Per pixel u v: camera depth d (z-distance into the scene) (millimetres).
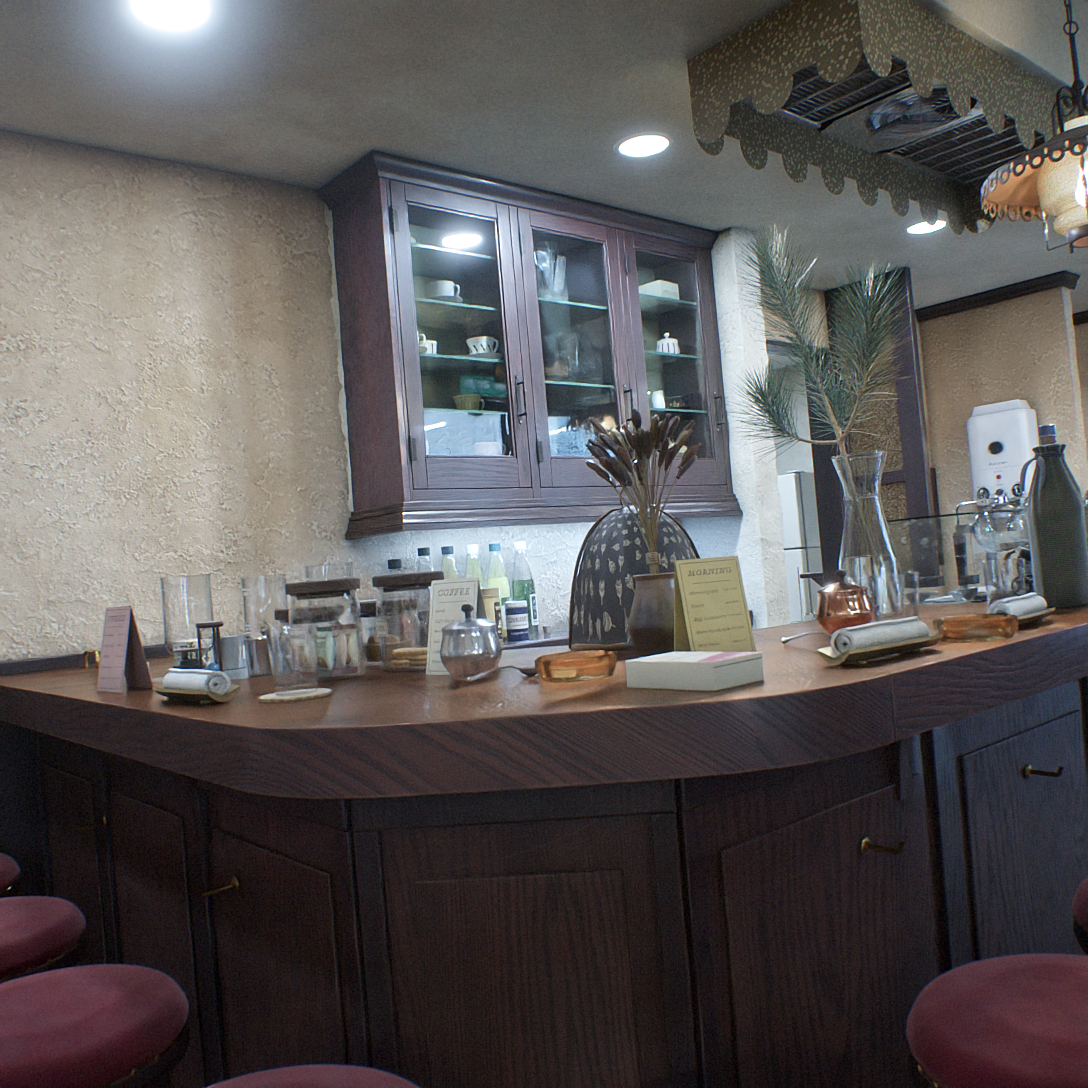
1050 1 2500
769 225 3490
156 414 2502
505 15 2021
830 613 1449
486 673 1276
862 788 1355
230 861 1415
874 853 1351
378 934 1131
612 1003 1112
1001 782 1599
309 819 1204
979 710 1134
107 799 1843
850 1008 1292
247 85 2212
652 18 2078
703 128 2243
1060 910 1709
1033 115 2439
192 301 2584
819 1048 1244
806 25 2024
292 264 2776
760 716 940
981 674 1143
